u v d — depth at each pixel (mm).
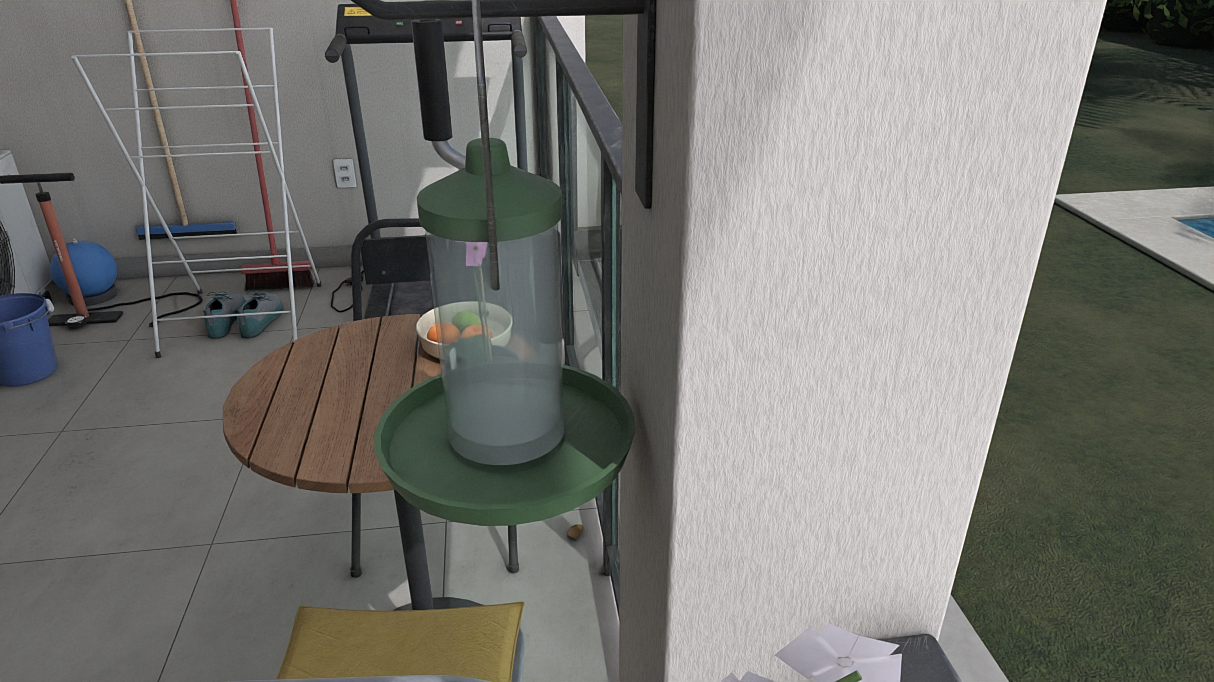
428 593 1739
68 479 2428
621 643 734
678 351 410
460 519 465
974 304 419
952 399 446
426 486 486
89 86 2655
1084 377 2994
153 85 3305
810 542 482
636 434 562
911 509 481
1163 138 5728
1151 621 2013
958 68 360
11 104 3265
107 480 2424
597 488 481
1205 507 2377
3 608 2000
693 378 417
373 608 1998
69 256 3184
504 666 1248
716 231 381
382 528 2244
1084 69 369
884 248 397
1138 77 7469
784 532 475
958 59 358
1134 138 5728
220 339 3164
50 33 3169
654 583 530
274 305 3290
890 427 450
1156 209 4404
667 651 509
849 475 462
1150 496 2419
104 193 3473
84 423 2677
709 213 376
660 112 410
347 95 3166
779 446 445
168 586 2061
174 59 3271
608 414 550
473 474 496
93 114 3324
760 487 457
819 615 512
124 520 2273
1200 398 2873
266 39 3284
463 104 3507
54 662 1862
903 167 379
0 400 2796
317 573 2099
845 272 400
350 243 3722
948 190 387
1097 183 4889
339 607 2001
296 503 2334
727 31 339
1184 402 2851
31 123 3308
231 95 3362
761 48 345
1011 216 399
